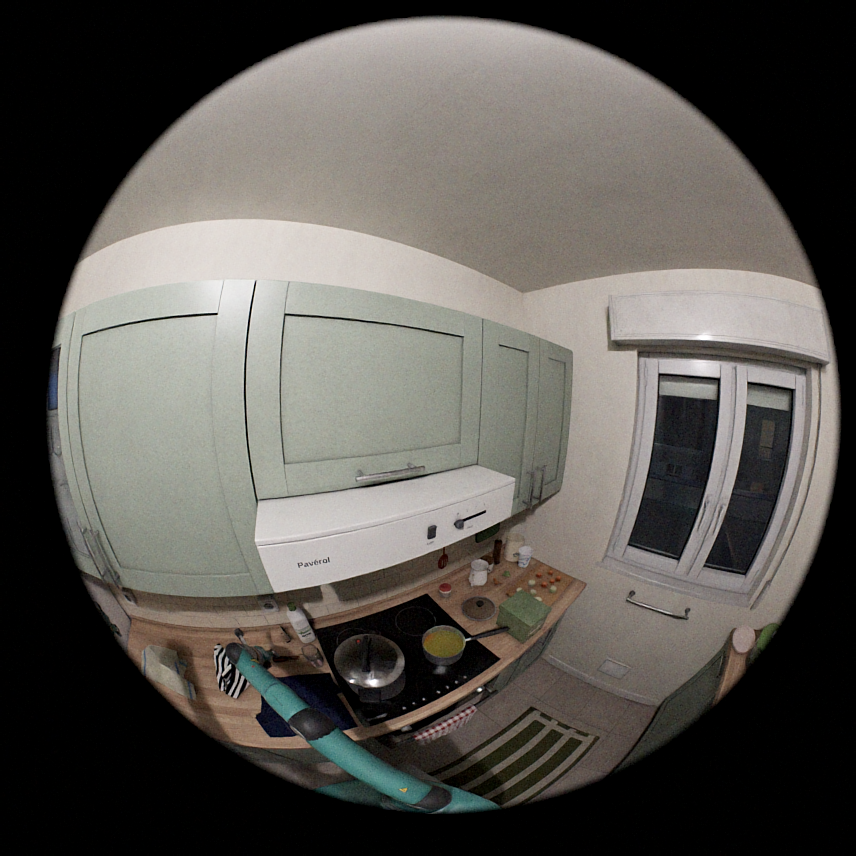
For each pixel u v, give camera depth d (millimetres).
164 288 204
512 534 1386
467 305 1077
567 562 1123
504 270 1053
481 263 1004
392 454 566
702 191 162
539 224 644
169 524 248
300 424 441
